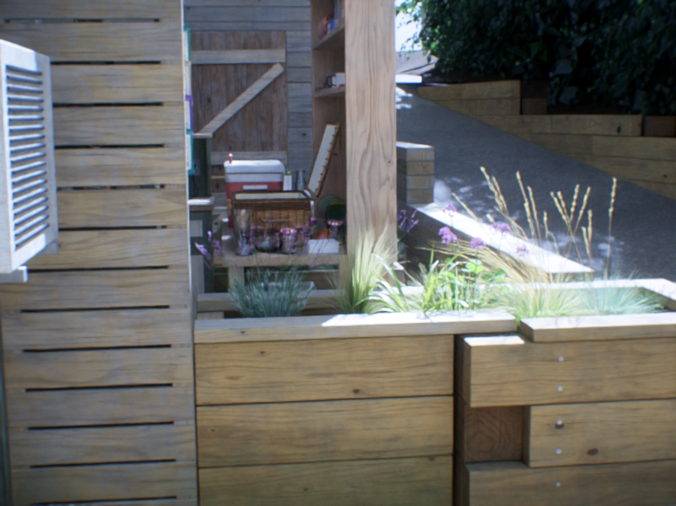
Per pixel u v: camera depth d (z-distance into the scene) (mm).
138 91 3036
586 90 9579
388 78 3898
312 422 3299
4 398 3090
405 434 3343
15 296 3078
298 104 7994
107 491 3199
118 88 3028
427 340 3313
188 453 3213
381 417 3325
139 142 3058
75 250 3080
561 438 3241
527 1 9604
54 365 3123
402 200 7194
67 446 3163
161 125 3058
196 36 7751
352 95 3891
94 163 3050
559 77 9802
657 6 7310
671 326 3214
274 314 3463
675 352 3249
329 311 3809
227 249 4177
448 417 3353
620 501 3301
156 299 3131
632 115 7764
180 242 3115
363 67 3881
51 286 3087
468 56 10465
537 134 9205
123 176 3066
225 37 7731
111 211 3076
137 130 3052
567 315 3500
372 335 3268
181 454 3211
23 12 2963
